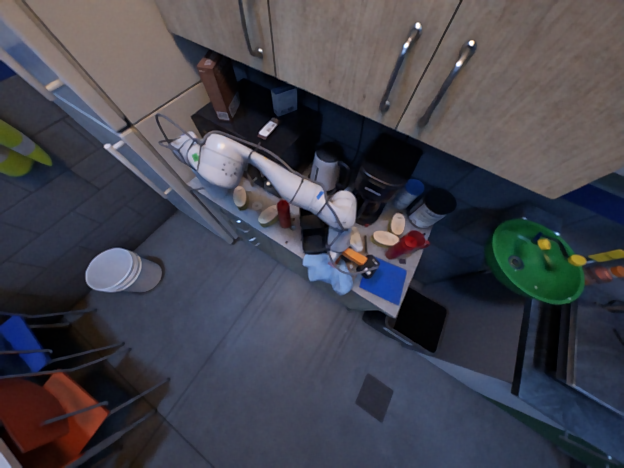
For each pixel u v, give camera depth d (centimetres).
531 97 31.3
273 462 123.7
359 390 140.7
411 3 30.6
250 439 127.8
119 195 143.1
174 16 57.3
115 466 120.1
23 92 87.0
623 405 61.3
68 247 132.4
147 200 163.3
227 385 139.0
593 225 67.7
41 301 134.8
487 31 28.6
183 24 57.8
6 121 87.1
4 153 84.9
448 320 121.6
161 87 71.3
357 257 62.5
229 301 162.0
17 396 76.6
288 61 49.0
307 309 161.7
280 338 152.4
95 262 138.1
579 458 113.9
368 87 43.6
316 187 46.3
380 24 34.4
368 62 39.9
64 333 148.1
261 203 96.8
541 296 64.5
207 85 68.5
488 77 32.2
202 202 120.0
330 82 47.4
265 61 52.6
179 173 95.9
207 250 179.1
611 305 75.2
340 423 132.8
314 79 49.0
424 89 38.3
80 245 137.9
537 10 25.1
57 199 115.2
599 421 66.1
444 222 104.6
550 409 67.1
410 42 32.1
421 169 87.8
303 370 144.4
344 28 37.7
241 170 43.7
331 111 90.0
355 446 128.2
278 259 152.9
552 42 26.3
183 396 135.5
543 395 68.7
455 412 137.4
